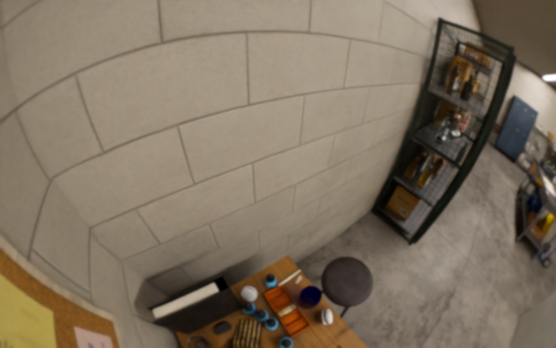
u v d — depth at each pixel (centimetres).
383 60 75.6
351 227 189.6
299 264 160.2
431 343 90.3
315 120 73.1
